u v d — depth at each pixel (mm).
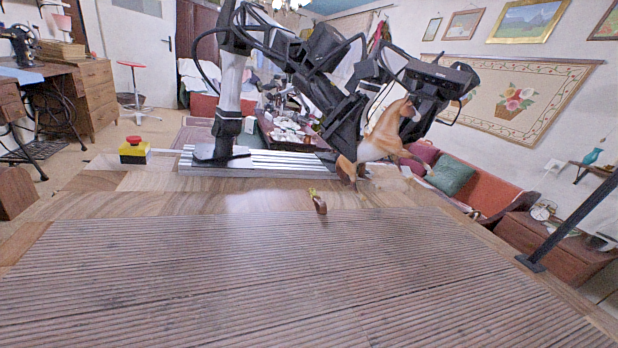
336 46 357
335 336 367
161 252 434
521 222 1439
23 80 1398
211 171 720
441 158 2141
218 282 405
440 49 2461
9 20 1789
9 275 342
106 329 309
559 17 1584
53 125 1951
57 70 1711
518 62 1795
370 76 339
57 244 402
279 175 807
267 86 2562
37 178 1694
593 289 1398
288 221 603
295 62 402
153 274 392
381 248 588
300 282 443
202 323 341
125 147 662
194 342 318
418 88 541
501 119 1892
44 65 1736
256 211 614
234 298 386
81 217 468
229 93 639
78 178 574
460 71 411
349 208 734
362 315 410
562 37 1575
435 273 549
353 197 807
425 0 2675
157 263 412
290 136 1906
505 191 1727
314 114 3304
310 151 1980
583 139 1463
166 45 3486
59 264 372
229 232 520
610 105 1367
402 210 798
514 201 1622
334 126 400
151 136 2783
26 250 382
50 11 2201
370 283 478
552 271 1299
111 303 338
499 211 1752
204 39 4348
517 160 1783
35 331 291
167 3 3249
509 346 419
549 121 1611
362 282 476
